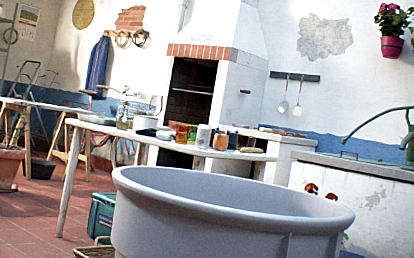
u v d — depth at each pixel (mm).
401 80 4042
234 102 4527
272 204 1383
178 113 4947
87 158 5098
